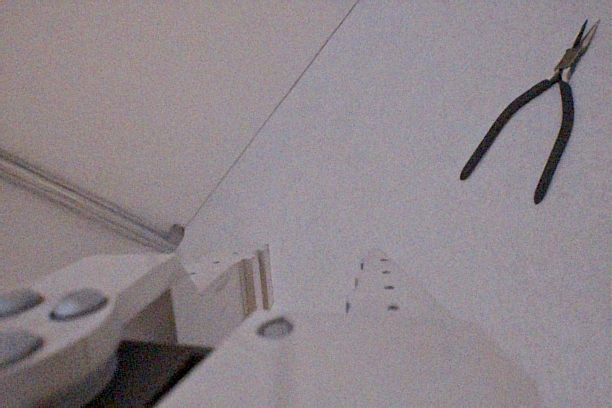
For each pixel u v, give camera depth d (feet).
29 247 2.309
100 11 2.098
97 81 2.303
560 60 1.082
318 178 1.844
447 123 1.351
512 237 1.019
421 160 1.377
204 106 2.486
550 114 1.071
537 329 0.891
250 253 0.357
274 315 0.165
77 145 2.512
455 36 1.494
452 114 1.349
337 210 1.636
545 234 0.959
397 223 1.348
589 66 1.039
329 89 2.105
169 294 0.212
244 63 2.368
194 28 2.214
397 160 1.473
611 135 0.931
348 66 2.043
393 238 1.335
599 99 0.985
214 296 0.274
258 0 2.179
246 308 0.341
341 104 1.947
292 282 1.681
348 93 1.937
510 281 0.979
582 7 1.124
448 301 1.088
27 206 2.455
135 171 2.680
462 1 1.543
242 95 2.481
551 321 0.876
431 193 1.285
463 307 1.047
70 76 2.265
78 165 2.593
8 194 2.415
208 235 2.605
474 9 1.471
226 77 2.400
